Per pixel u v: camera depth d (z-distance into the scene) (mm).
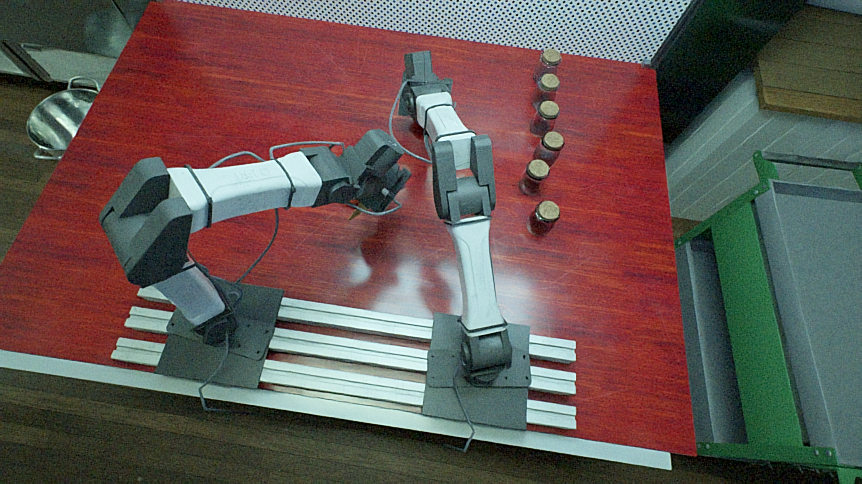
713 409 1296
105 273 940
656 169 1105
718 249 1344
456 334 870
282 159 595
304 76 1184
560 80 1214
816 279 1127
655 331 936
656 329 938
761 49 1407
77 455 1534
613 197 1067
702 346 1371
